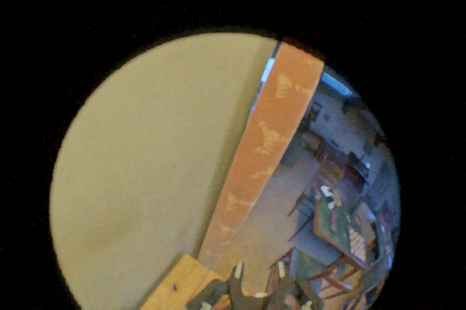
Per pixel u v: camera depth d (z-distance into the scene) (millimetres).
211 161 448
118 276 270
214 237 740
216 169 522
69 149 69
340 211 1324
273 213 2099
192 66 149
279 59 203
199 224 702
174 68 128
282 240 1838
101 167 137
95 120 87
